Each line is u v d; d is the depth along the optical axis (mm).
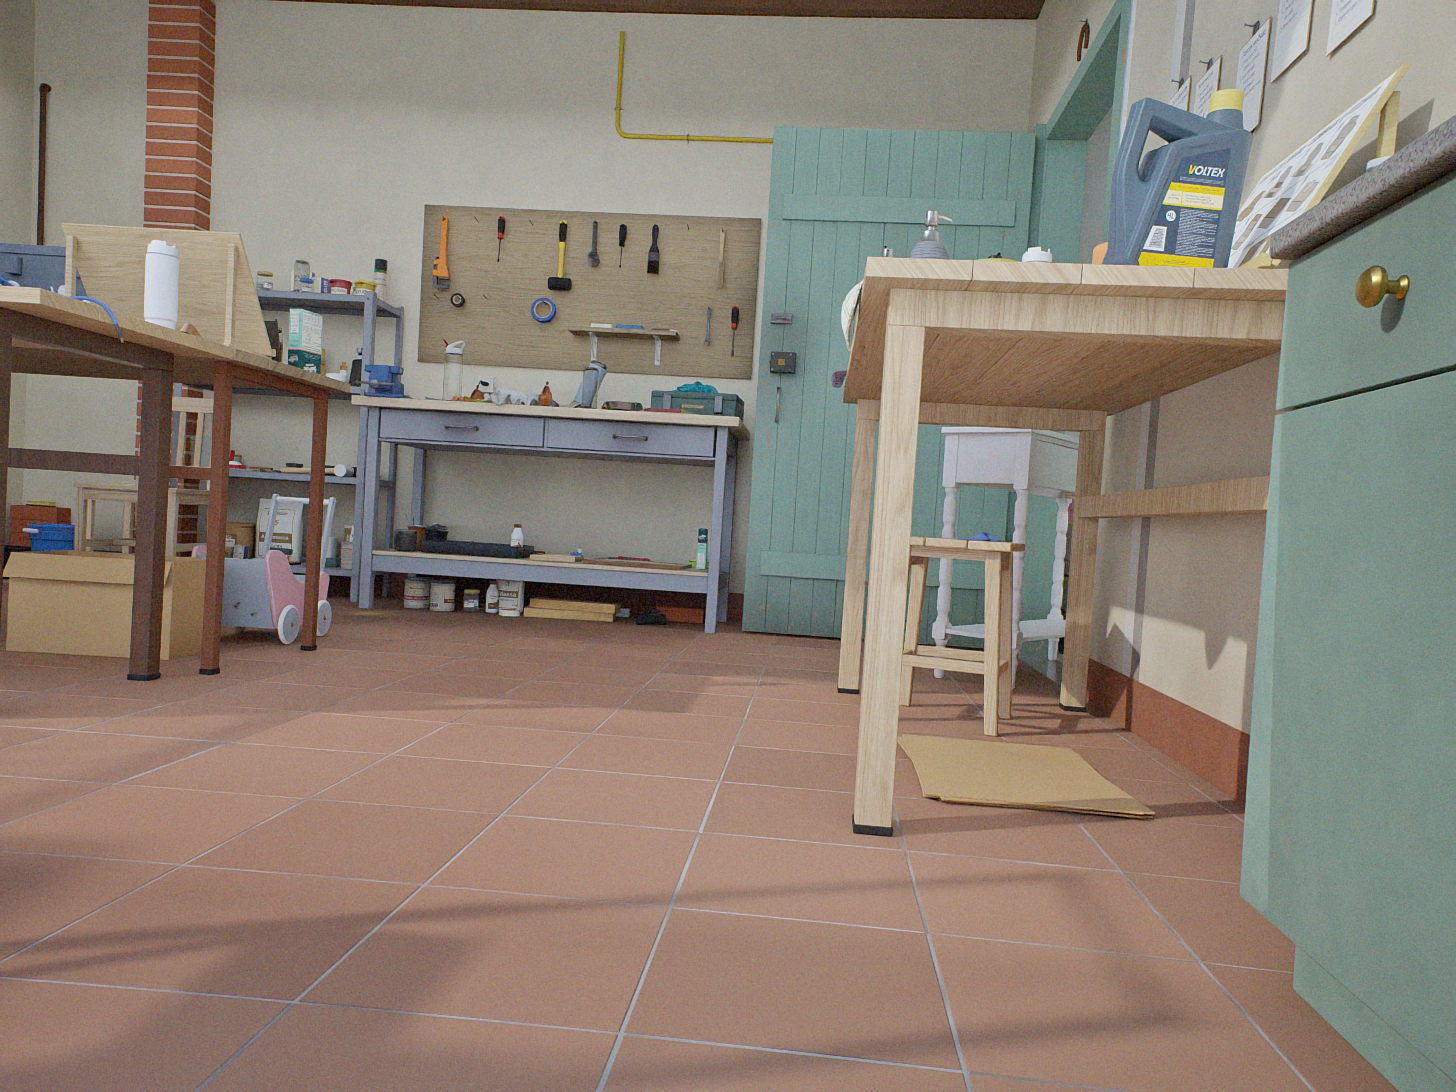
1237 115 1540
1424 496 826
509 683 2691
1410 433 852
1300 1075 934
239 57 4913
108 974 981
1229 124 1537
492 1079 834
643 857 1387
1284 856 1020
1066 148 4108
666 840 1466
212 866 1269
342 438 4914
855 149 4163
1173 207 1525
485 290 4821
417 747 1931
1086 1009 1027
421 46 4836
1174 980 1112
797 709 2573
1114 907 1319
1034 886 1376
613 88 4762
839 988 1033
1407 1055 909
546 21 4782
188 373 2864
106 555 2961
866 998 1015
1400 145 1533
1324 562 976
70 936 1058
